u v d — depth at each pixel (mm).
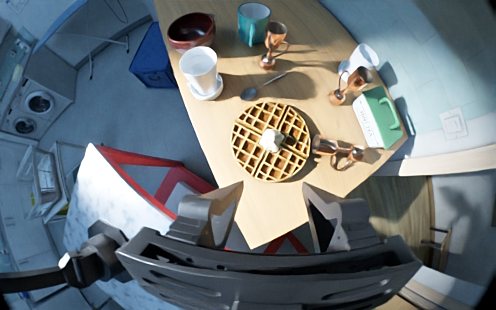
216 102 362
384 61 356
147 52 1048
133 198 336
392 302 356
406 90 322
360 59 295
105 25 1155
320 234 98
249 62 382
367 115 323
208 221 82
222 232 109
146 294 286
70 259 151
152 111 1295
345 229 65
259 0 433
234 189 127
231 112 359
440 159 246
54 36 700
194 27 361
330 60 395
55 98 1021
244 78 374
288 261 55
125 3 1071
